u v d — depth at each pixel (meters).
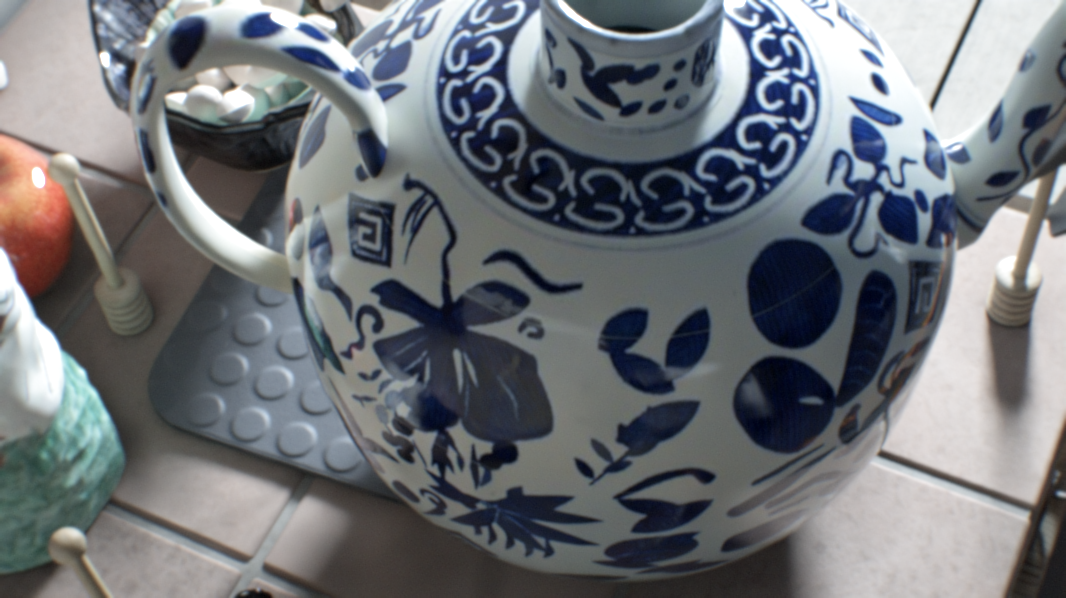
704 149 0.517
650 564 0.568
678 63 0.497
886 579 0.664
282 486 0.703
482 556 0.679
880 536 0.675
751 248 0.511
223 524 0.694
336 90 0.509
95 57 0.855
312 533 0.690
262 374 0.731
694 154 0.516
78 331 0.755
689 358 0.506
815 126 0.532
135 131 0.519
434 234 0.520
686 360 0.506
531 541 0.559
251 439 0.712
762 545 0.585
